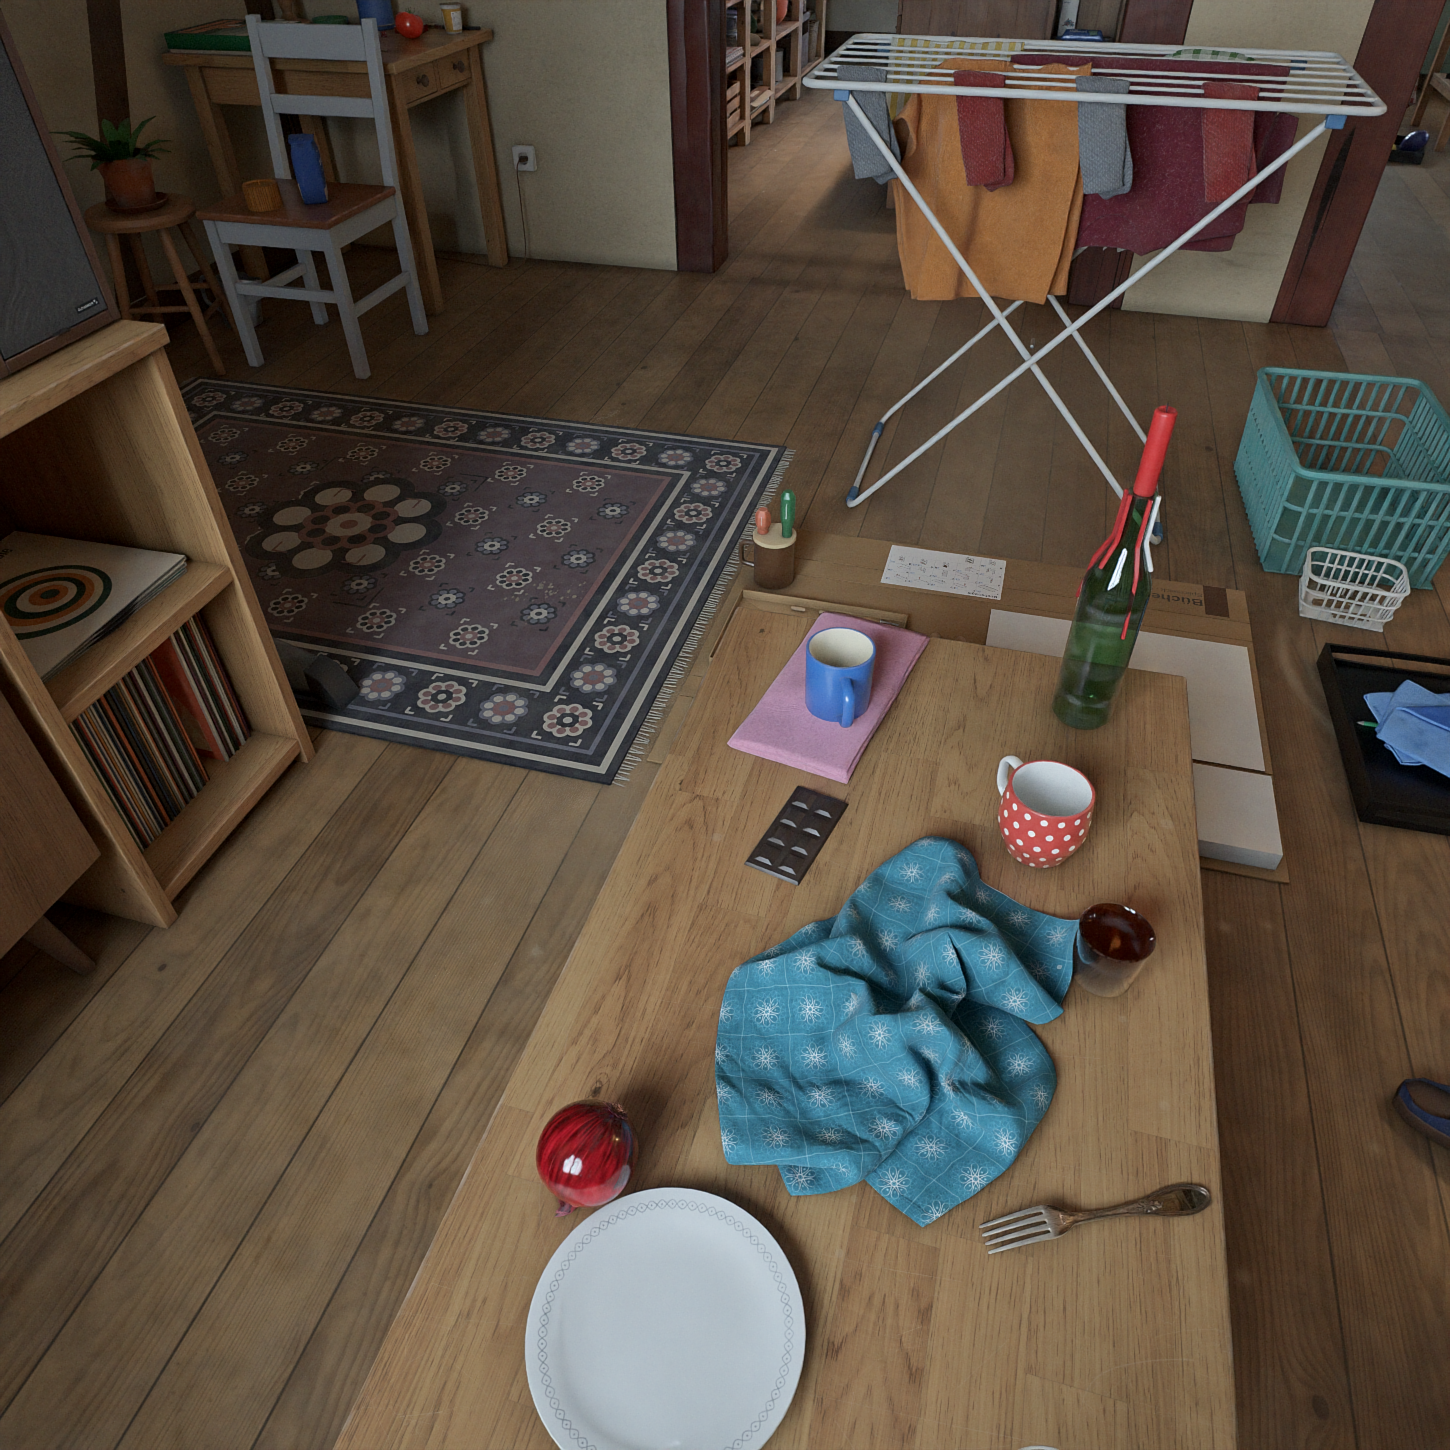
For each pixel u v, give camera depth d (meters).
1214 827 1.679
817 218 4.322
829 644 1.251
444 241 4.021
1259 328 3.383
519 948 1.563
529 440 2.805
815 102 6.034
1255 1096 1.374
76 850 1.396
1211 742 1.880
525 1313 0.768
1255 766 1.832
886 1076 0.880
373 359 3.248
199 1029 1.463
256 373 3.176
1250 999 1.485
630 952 1.011
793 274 3.804
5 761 1.266
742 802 1.161
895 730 1.250
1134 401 2.974
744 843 1.116
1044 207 2.145
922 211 2.043
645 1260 0.788
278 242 2.923
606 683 2.023
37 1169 1.312
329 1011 1.484
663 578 2.297
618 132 3.588
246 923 1.602
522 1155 0.859
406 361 3.233
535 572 2.319
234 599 1.639
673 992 0.976
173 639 1.617
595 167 3.686
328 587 2.282
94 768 1.511
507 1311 0.769
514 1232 0.812
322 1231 1.253
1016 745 1.228
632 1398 0.719
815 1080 0.901
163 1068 1.418
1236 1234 1.241
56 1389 1.127
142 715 1.584
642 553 2.375
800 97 6.142
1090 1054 0.924
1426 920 1.587
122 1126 1.355
